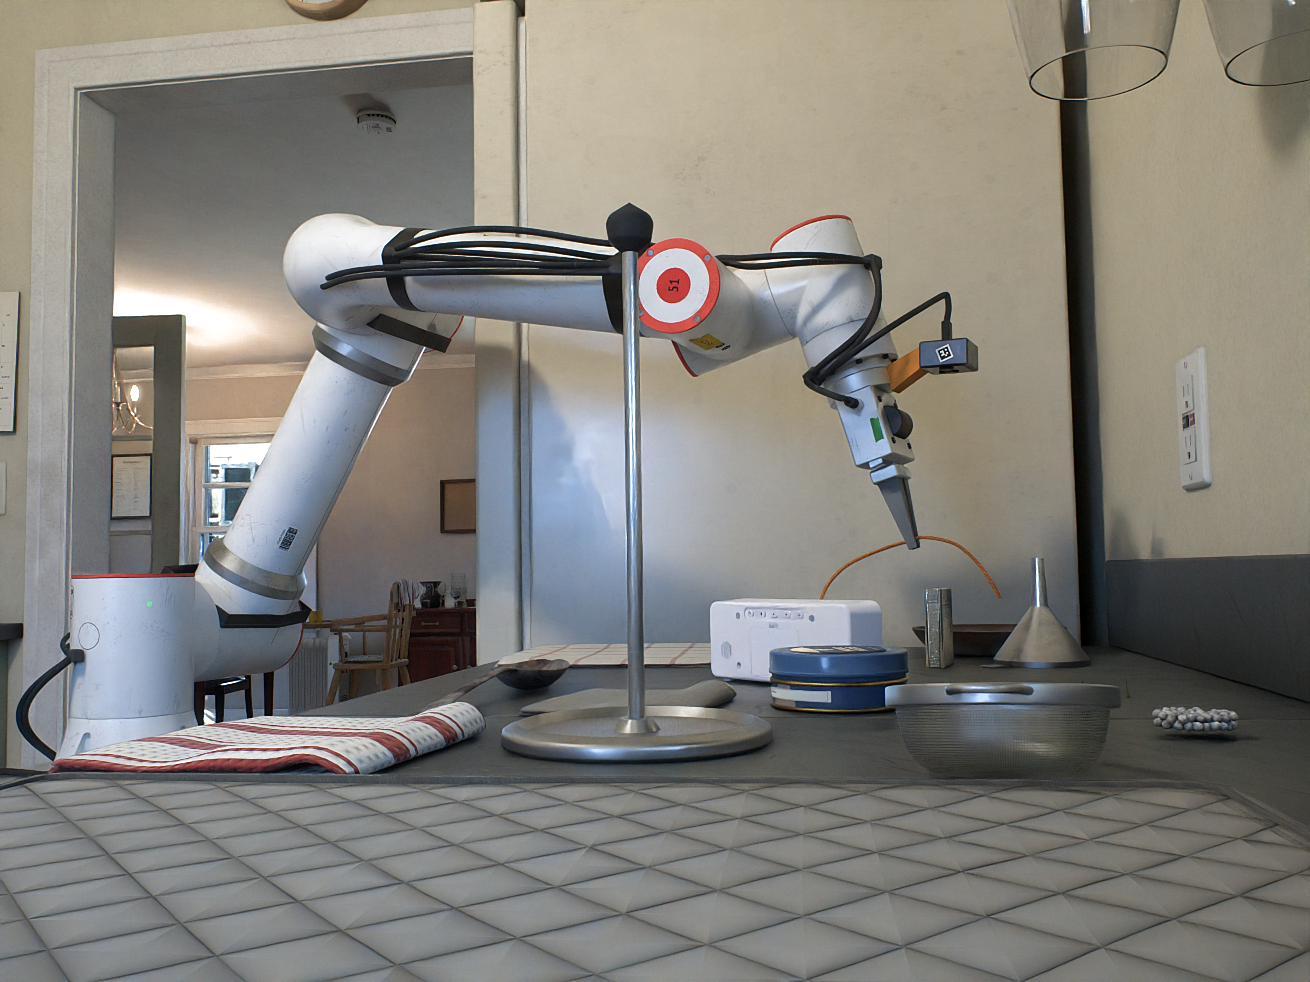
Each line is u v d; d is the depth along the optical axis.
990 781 0.409
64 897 0.286
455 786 0.428
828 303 1.007
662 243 0.950
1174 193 1.003
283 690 7.600
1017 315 1.301
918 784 0.412
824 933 0.250
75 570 2.407
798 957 0.236
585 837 0.342
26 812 0.392
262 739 0.562
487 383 1.396
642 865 0.309
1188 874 0.292
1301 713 0.644
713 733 0.528
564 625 1.362
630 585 0.578
